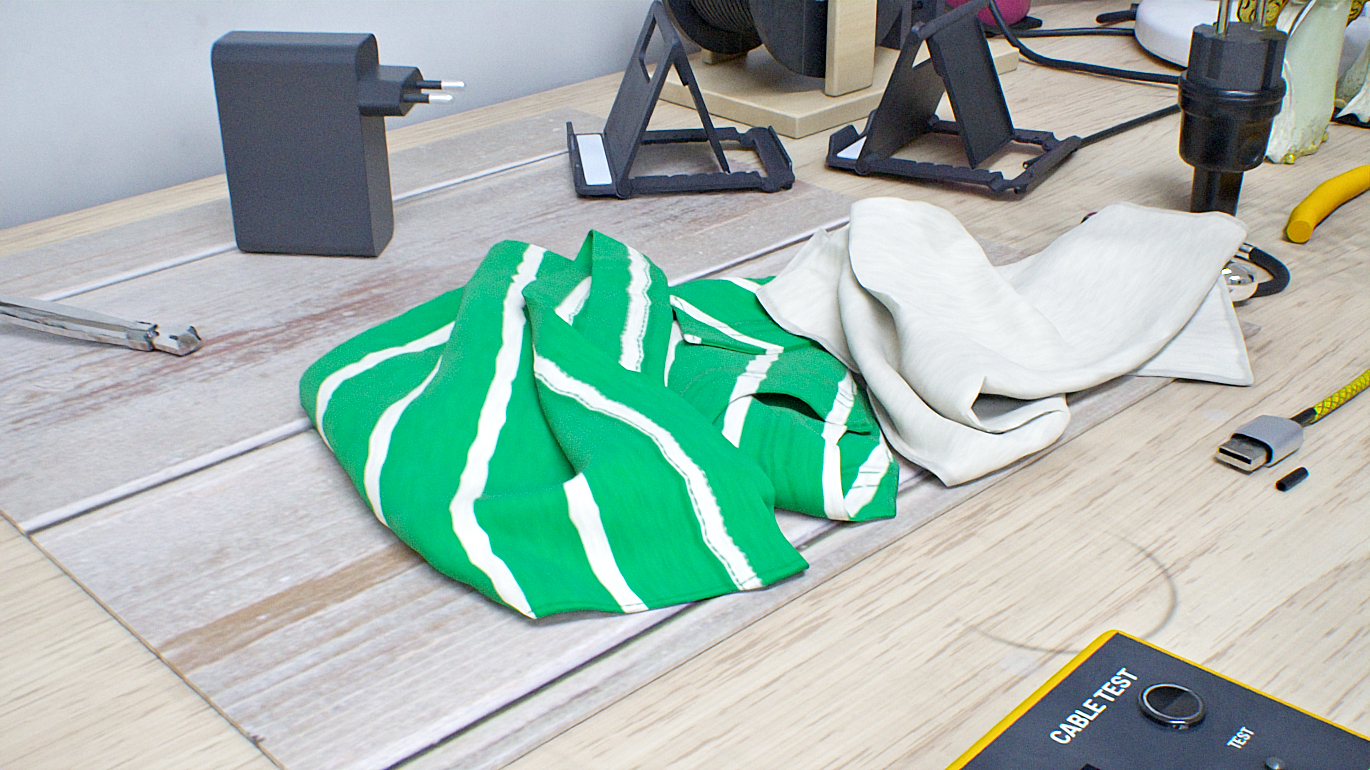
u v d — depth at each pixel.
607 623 0.405
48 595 0.424
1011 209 0.680
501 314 0.499
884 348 0.525
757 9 0.751
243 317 0.581
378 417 0.464
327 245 0.627
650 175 0.718
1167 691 0.336
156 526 0.450
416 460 0.443
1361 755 0.320
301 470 0.478
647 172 0.722
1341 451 0.486
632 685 0.382
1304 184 0.704
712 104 0.804
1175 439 0.494
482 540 0.418
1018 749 0.323
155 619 0.409
